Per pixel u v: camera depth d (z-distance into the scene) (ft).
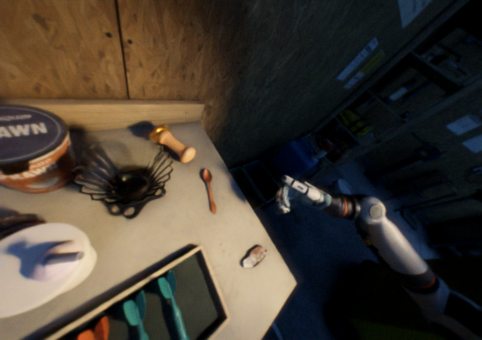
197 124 1.576
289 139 4.754
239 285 0.943
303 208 5.644
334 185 6.190
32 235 0.505
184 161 1.186
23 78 0.739
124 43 0.834
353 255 5.439
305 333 3.419
